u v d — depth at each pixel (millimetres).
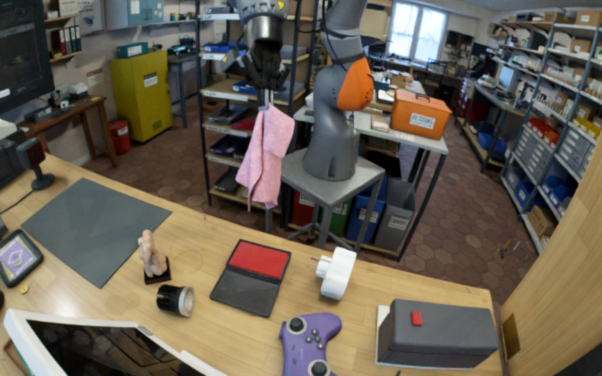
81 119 2224
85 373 138
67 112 1725
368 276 504
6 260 390
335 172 1101
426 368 343
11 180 624
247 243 535
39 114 1549
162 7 2372
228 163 1788
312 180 1100
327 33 811
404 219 1573
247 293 452
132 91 2470
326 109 1030
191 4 3267
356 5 719
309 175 1129
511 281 1596
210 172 2479
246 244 532
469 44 4720
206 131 3221
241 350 367
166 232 553
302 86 1635
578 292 222
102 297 398
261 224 1971
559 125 2027
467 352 299
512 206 2421
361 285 486
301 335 369
